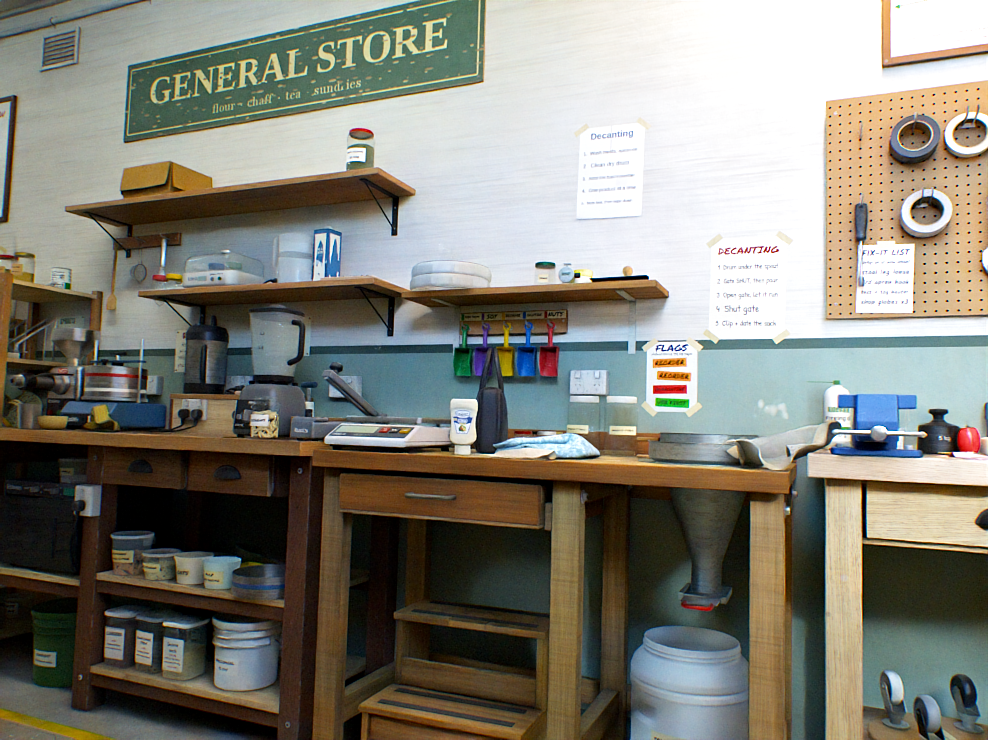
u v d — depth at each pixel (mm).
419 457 1908
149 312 3126
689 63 2313
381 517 2514
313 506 2129
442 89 2653
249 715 2146
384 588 2489
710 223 2251
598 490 1970
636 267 2330
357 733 2278
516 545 2414
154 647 2341
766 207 2192
